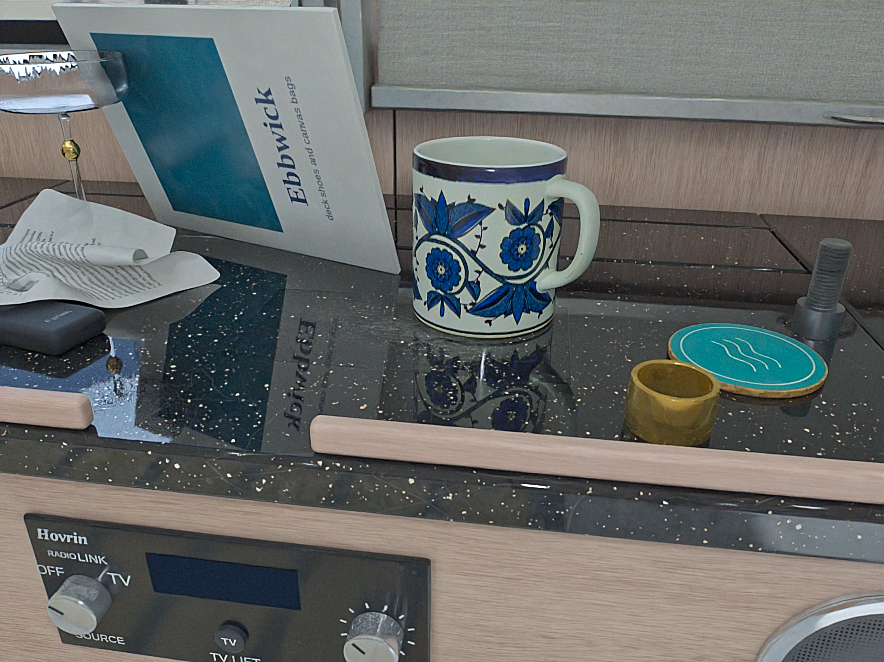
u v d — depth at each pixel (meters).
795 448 0.363
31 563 0.432
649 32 0.695
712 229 0.710
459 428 0.343
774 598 0.365
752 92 0.704
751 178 0.759
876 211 0.755
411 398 0.403
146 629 0.434
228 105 0.541
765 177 0.756
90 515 0.407
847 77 0.687
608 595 0.379
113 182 0.851
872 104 0.679
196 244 0.644
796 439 0.371
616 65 0.711
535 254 0.458
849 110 0.683
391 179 0.813
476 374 0.430
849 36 0.672
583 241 0.442
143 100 0.585
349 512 0.380
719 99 0.696
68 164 0.860
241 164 0.580
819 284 0.473
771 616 0.371
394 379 0.423
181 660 0.442
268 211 0.605
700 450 0.329
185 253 0.554
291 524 0.389
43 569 0.424
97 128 0.836
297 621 0.412
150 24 0.522
